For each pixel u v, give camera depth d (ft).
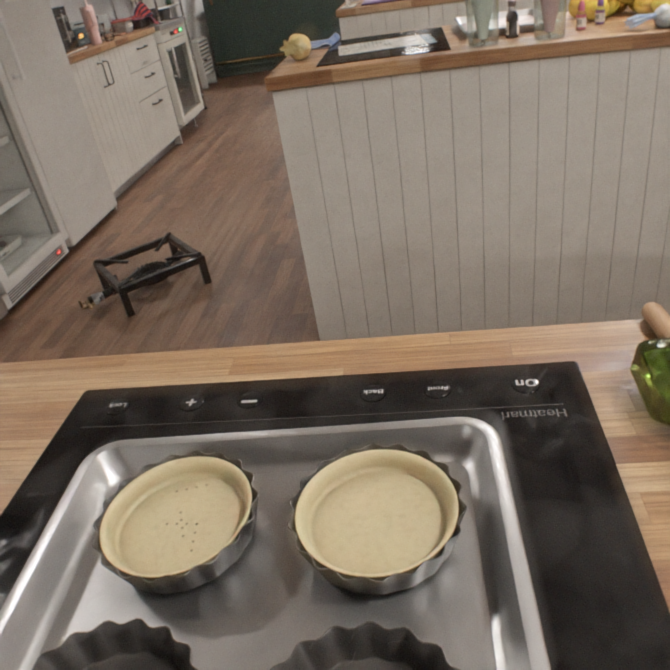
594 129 5.513
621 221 5.986
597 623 0.874
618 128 5.486
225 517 1.102
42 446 1.430
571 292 6.482
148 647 0.912
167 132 15.685
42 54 10.070
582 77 5.271
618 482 1.087
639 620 0.867
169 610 0.991
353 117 5.654
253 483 1.123
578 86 5.317
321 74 5.423
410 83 5.438
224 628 0.951
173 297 8.782
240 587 1.012
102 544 1.039
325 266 6.566
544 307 6.614
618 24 5.529
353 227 6.283
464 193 5.975
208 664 0.903
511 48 5.160
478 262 6.382
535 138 5.612
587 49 5.103
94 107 12.154
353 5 11.061
